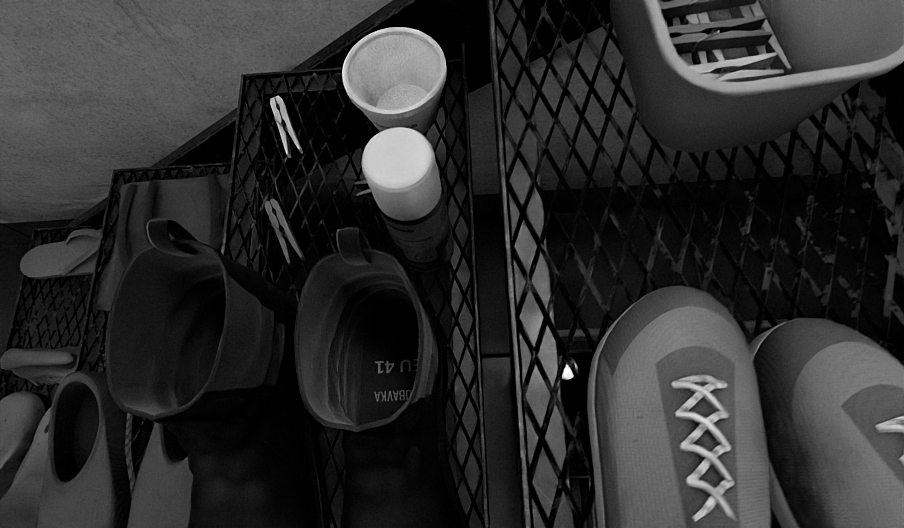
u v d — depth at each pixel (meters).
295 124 0.705
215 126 0.723
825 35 0.316
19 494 0.708
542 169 0.948
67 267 0.915
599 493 0.266
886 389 0.233
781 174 1.000
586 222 0.333
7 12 0.578
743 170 0.979
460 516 0.432
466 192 0.550
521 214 0.336
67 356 0.814
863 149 0.340
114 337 0.328
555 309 1.063
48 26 0.599
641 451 0.231
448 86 0.593
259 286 0.388
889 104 0.346
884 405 0.229
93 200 0.992
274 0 0.577
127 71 0.672
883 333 0.300
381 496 0.376
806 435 0.241
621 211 1.122
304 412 0.454
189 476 0.599
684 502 0.208
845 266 1.058
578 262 0.325
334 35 0.628
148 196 0.738
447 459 0.442
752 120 0.300
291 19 0.603
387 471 0.364
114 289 0.705
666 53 0.266
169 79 0.689
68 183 0.930
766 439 0.264
